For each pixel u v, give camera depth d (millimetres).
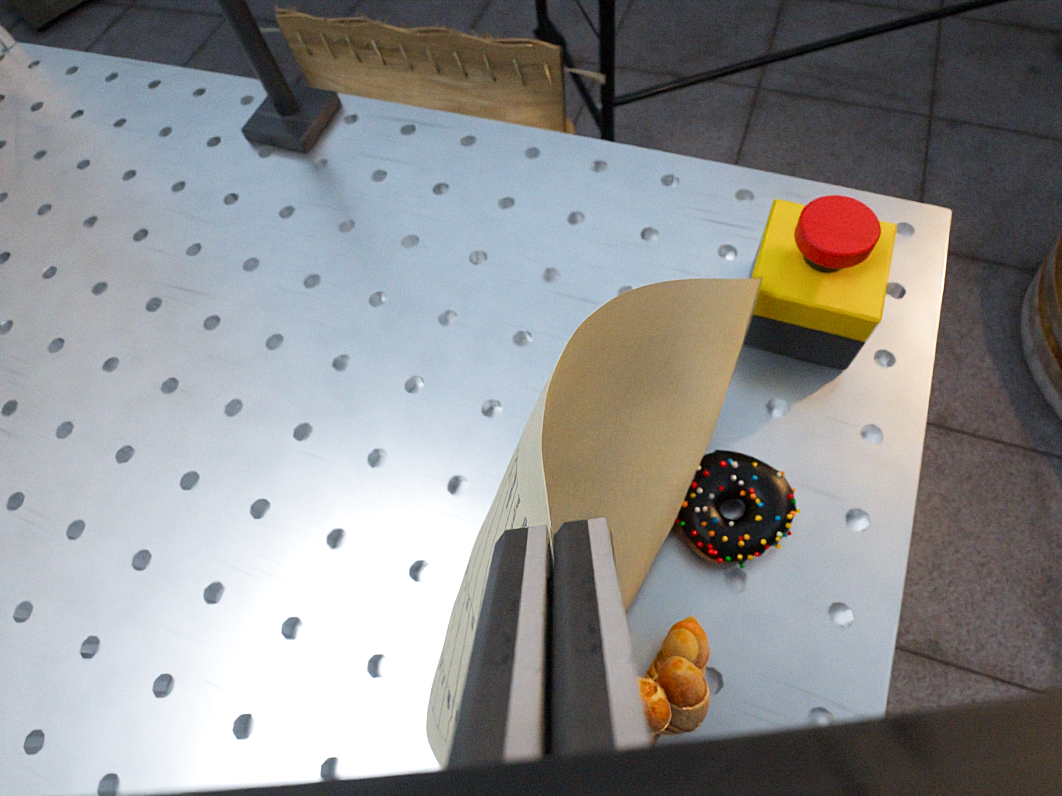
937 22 1546
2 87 572
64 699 321
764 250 337
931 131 1387
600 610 75
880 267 325
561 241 422
